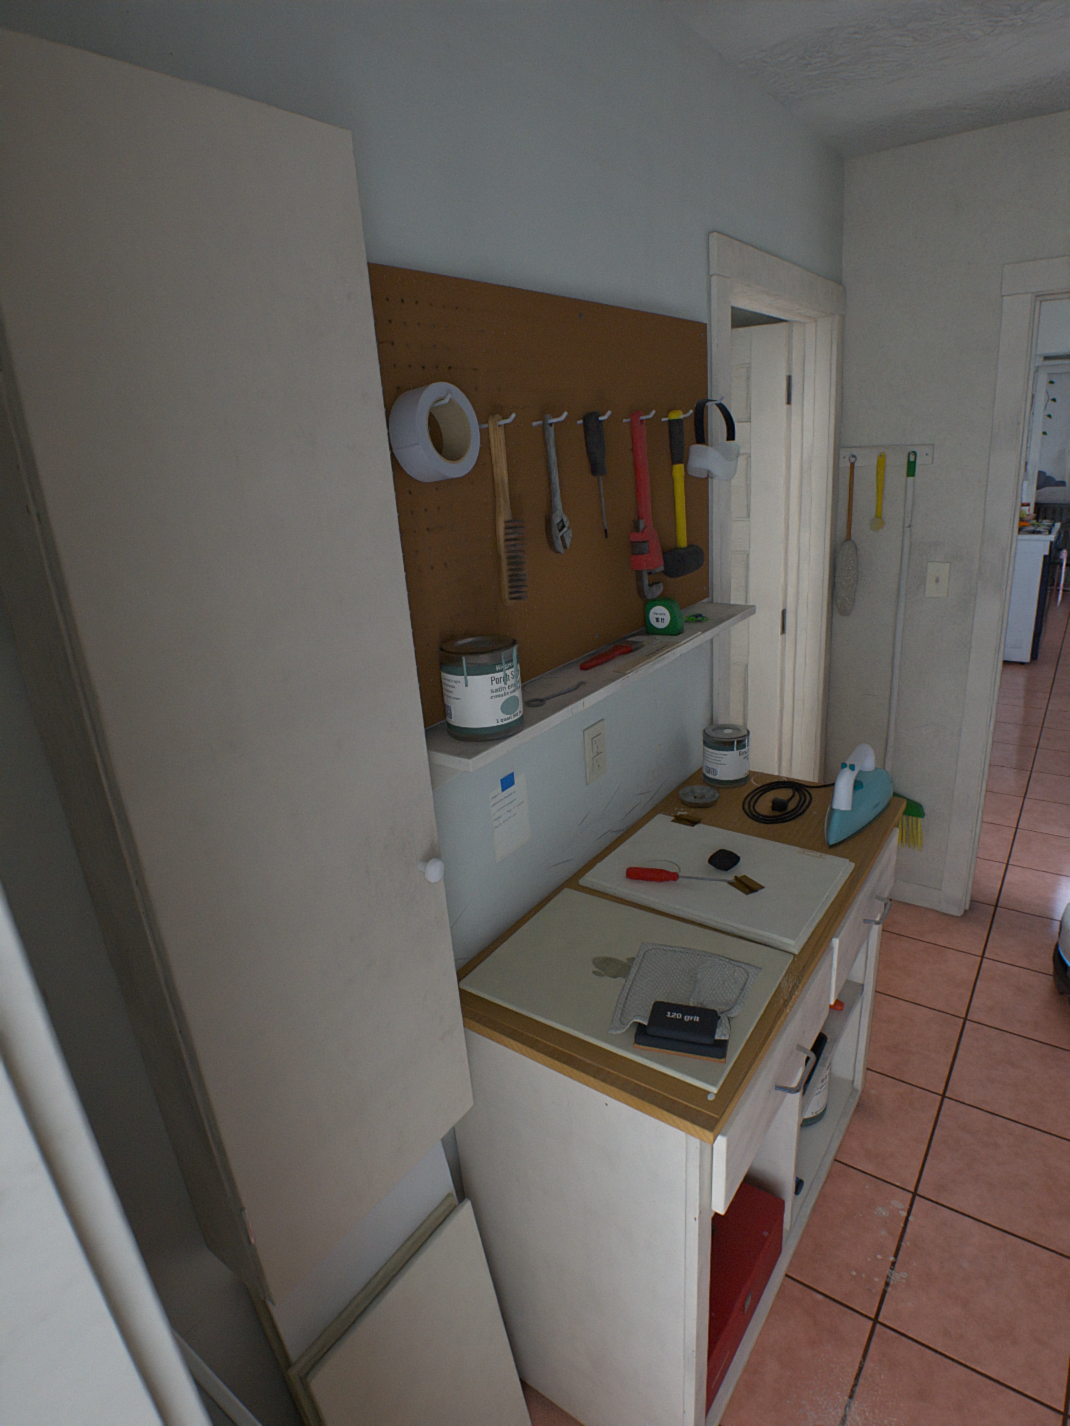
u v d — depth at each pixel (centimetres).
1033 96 180.3
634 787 166.7
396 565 84.0
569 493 128.1
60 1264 22.6
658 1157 100.1
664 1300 109.3
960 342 220.9
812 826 160.8
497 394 110.3
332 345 73.2
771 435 247.7
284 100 79.2
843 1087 194.7
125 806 63.4
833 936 133.8
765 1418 134.3
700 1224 100.5
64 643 59.8
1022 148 197.6
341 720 80.8
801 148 195.1
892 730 263.2
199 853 69.4
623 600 147.4
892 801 168.4
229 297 64.1
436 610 106.5
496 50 102.9
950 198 210.9
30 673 66.2
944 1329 145.5
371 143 89.0
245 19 74.3
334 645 78.7
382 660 84.3
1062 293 205.3
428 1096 101.6
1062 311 453.4
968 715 250.3
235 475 67.1
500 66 104.0
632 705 160.8
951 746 258.1
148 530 61.6
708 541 174.7
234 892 73.0
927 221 215.9
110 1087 79.4
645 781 170.6
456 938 123.9
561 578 129.7
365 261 74.8
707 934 125.2
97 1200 24.0
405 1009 95.4
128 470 59.6
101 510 58.4
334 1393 99.3
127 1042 80.4
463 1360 119.7
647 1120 99.1
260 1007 77.3
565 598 131.5
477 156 103.2
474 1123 124.0
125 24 65.5
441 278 98.3
